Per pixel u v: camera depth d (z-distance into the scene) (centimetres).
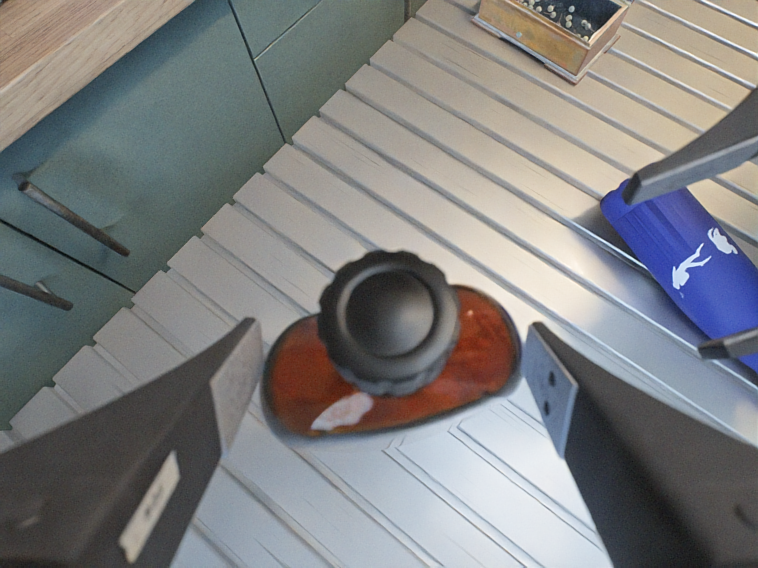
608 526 8.4
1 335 54.8
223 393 10.2
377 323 9.2
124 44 42.0
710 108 52.8
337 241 47.0
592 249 46.6
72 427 7.9
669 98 53.3
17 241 49.2
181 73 53.5
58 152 47.1
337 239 47.1
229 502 38.5
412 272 9.8
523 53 55.8
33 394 65.1
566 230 47.4
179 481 8.3
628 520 7.7
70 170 49.4
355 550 37.3
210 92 58.7
